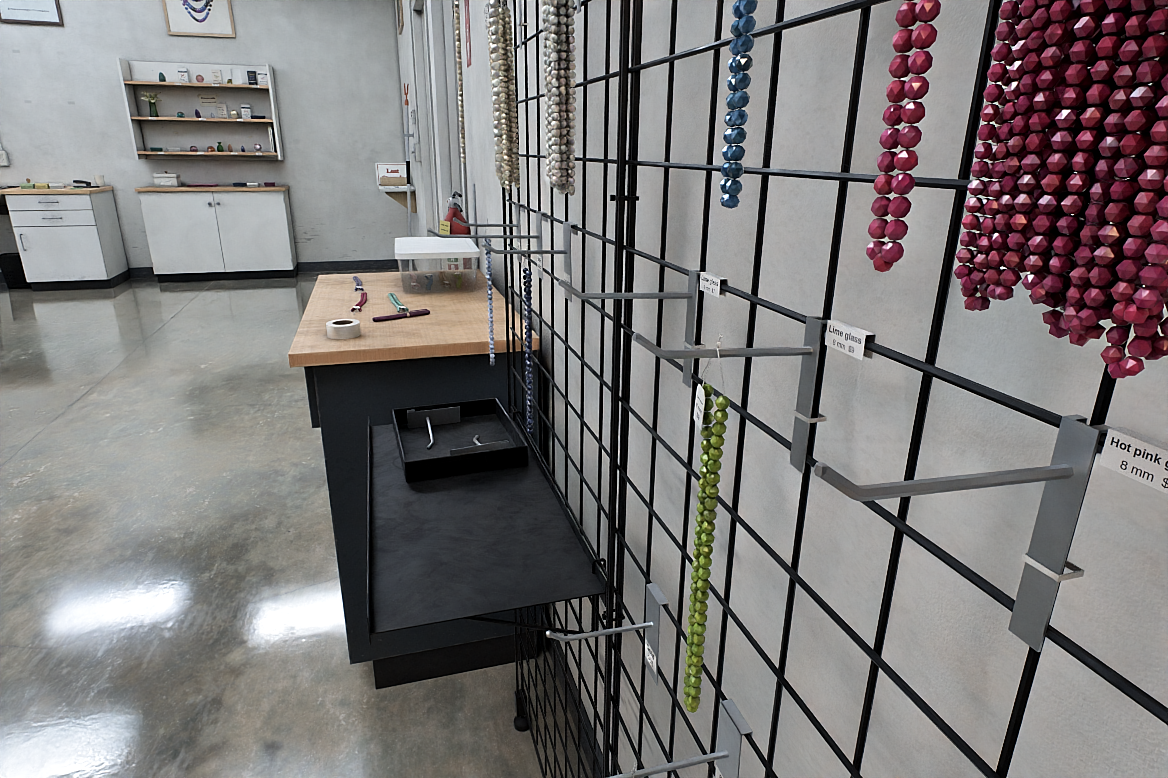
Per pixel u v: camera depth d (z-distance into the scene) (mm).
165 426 3186
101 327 4875
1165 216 168
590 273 1175
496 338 1458
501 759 1475
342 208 6995
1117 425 340
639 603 1071
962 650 448
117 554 2193
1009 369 397
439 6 3256
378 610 746
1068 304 201
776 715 451
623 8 571
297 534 2317
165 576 2084
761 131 626
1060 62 201
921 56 165
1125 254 179
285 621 1894
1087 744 370
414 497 987
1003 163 214
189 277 6515
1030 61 198
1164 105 165
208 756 1474
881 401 503
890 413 495
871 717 545
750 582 718
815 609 607
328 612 1932
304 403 3489
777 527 657
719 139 703
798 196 580
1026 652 402
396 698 1635
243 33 6290
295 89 6548
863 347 329
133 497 2546
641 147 906
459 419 1244
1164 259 170
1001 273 219
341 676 1700
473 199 2458
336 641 1820
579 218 1210
